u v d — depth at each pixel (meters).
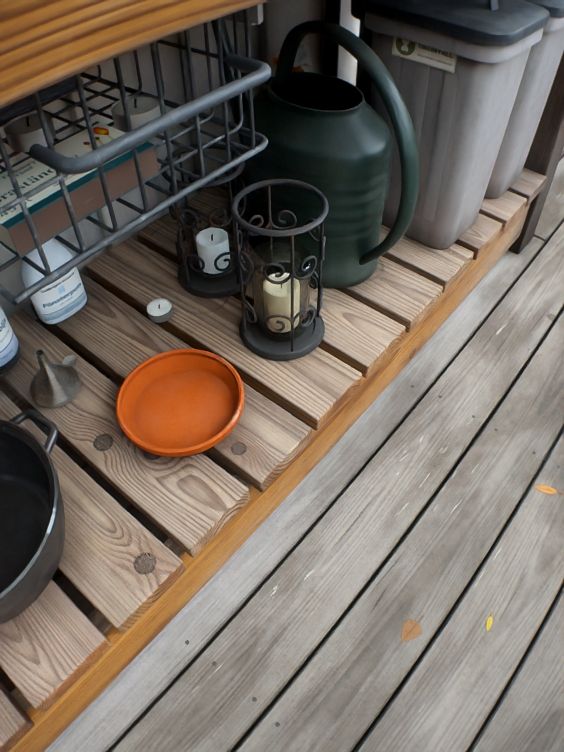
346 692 0.721
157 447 0.669
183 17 0.236
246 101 0.885
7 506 0.639
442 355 1.089
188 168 1.109
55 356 0.806
